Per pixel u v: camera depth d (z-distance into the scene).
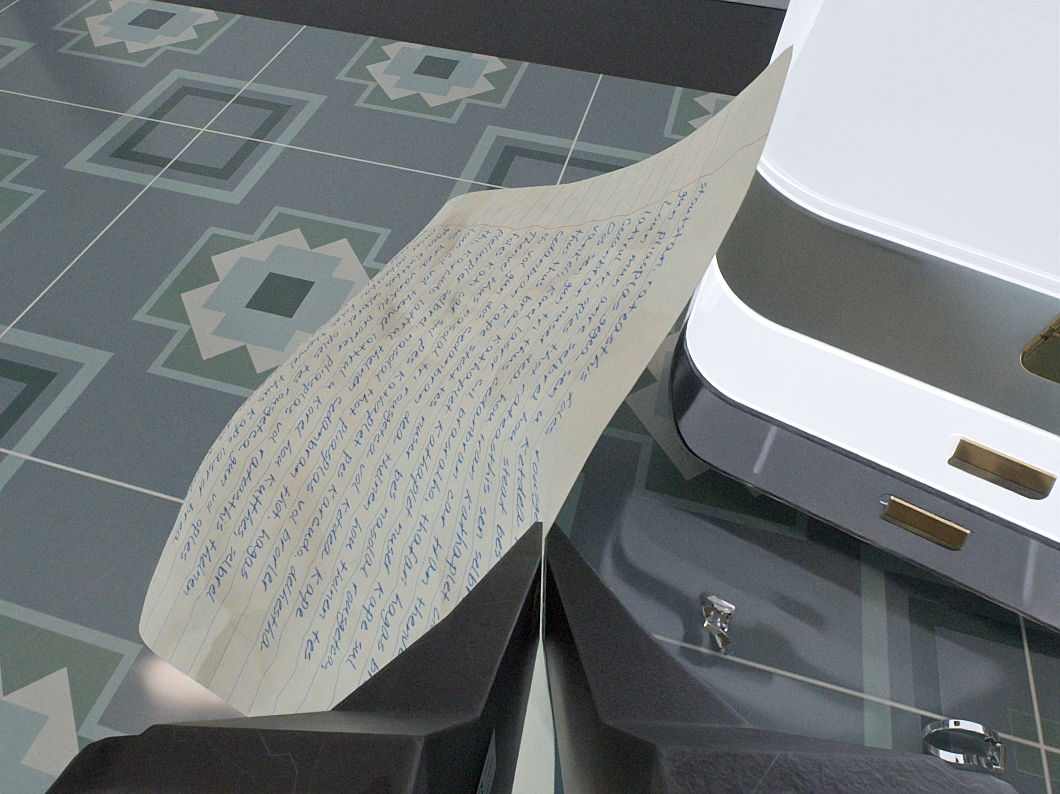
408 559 0.173
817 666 0.229
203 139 0.401
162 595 0.205
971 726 0.200
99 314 0.318
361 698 0.070
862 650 0.233
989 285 0.140
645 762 0.050
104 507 0.259
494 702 0.075
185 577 0.203
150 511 0.259
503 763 0.086
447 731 0.055
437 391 0.190
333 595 0.185
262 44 0.469
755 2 0.518
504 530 0.145
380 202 0.370
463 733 0.061
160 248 0.345
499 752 0.082
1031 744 0.216
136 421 0.283
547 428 0.132
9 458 0.271
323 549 0.191
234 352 0.306
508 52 0.471
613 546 0.254
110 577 0.243
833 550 0.255
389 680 0.073
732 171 0.137
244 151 0.395
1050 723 0.220
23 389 0.291
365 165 0.390
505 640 0.082
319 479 0.200
